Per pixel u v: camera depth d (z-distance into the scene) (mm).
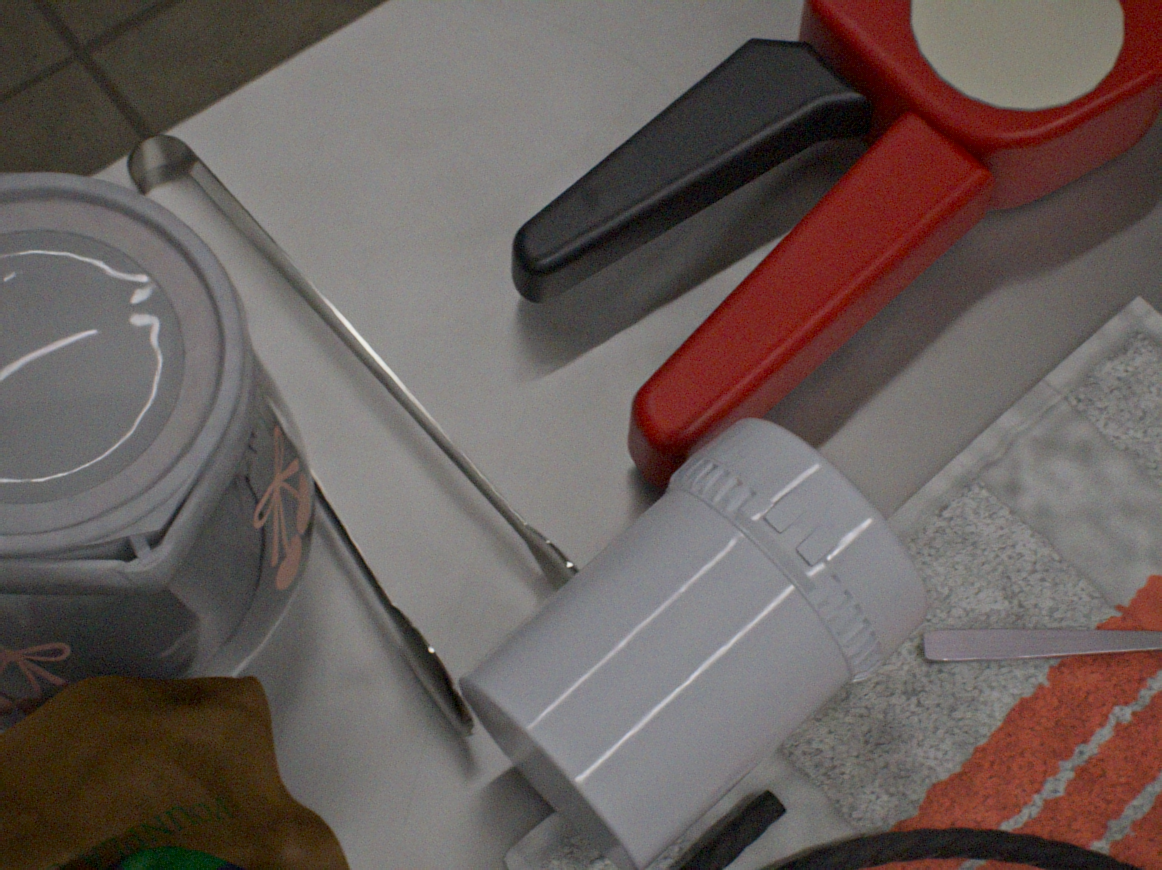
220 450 722
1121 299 878
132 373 729
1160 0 873
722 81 867
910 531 839
